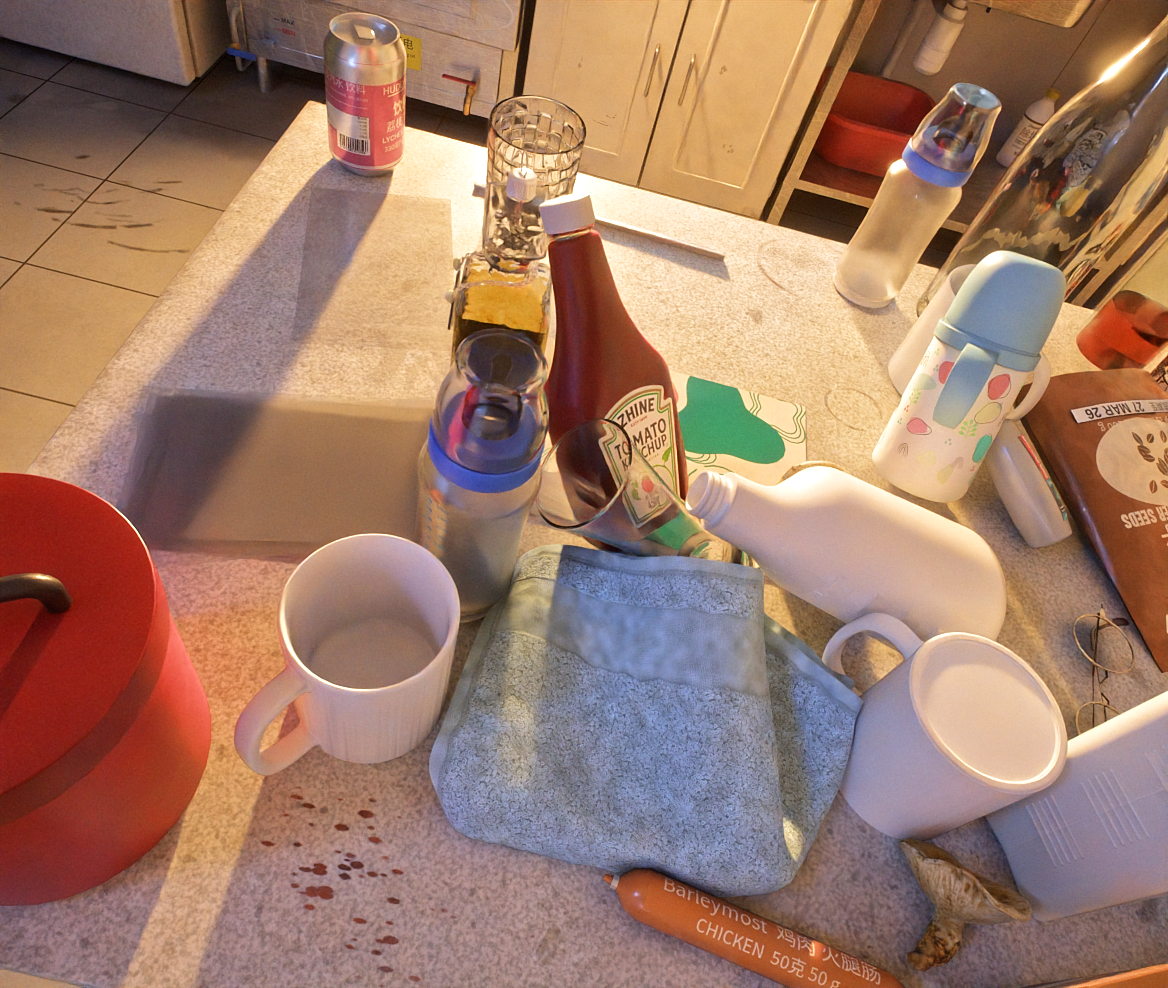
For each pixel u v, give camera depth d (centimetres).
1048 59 217.0
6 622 28.5
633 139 191.4
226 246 62.9
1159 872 35.6
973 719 39.3
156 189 176.5
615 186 78.1
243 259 62.4
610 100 185.1
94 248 162.3
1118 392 63.9
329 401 55.6
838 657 47.7
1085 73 218.2
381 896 38.2
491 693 42.1
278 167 70.1
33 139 178.9
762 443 60.8
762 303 71.3
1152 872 35.9
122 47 189.2
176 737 34.5
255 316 59.1
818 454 61.3
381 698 34.9
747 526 43.2
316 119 75.5
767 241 77.3
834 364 68.1
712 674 40.9
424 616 43.2
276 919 36.9
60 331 148.1
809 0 162.8
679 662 41.7
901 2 212.3
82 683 27.7
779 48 170.7
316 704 36.3
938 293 62.9
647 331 66.2
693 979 38.6
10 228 161.3
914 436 55.9
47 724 26.7
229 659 43.6
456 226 69.8
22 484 31.8
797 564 43.9
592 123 190.1
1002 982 41.1
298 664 34.5
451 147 76.9
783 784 43.5
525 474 37.9
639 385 47.2
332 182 70.3
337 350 58.6
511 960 37.7
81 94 191.9
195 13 189.6
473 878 39.4
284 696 34.5
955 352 53.5
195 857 37.8
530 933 38.5
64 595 28.7
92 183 173.8
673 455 50.3
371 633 45.2
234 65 211.5
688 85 179.7
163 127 190.1
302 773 40.9
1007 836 44.0
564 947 38.4
